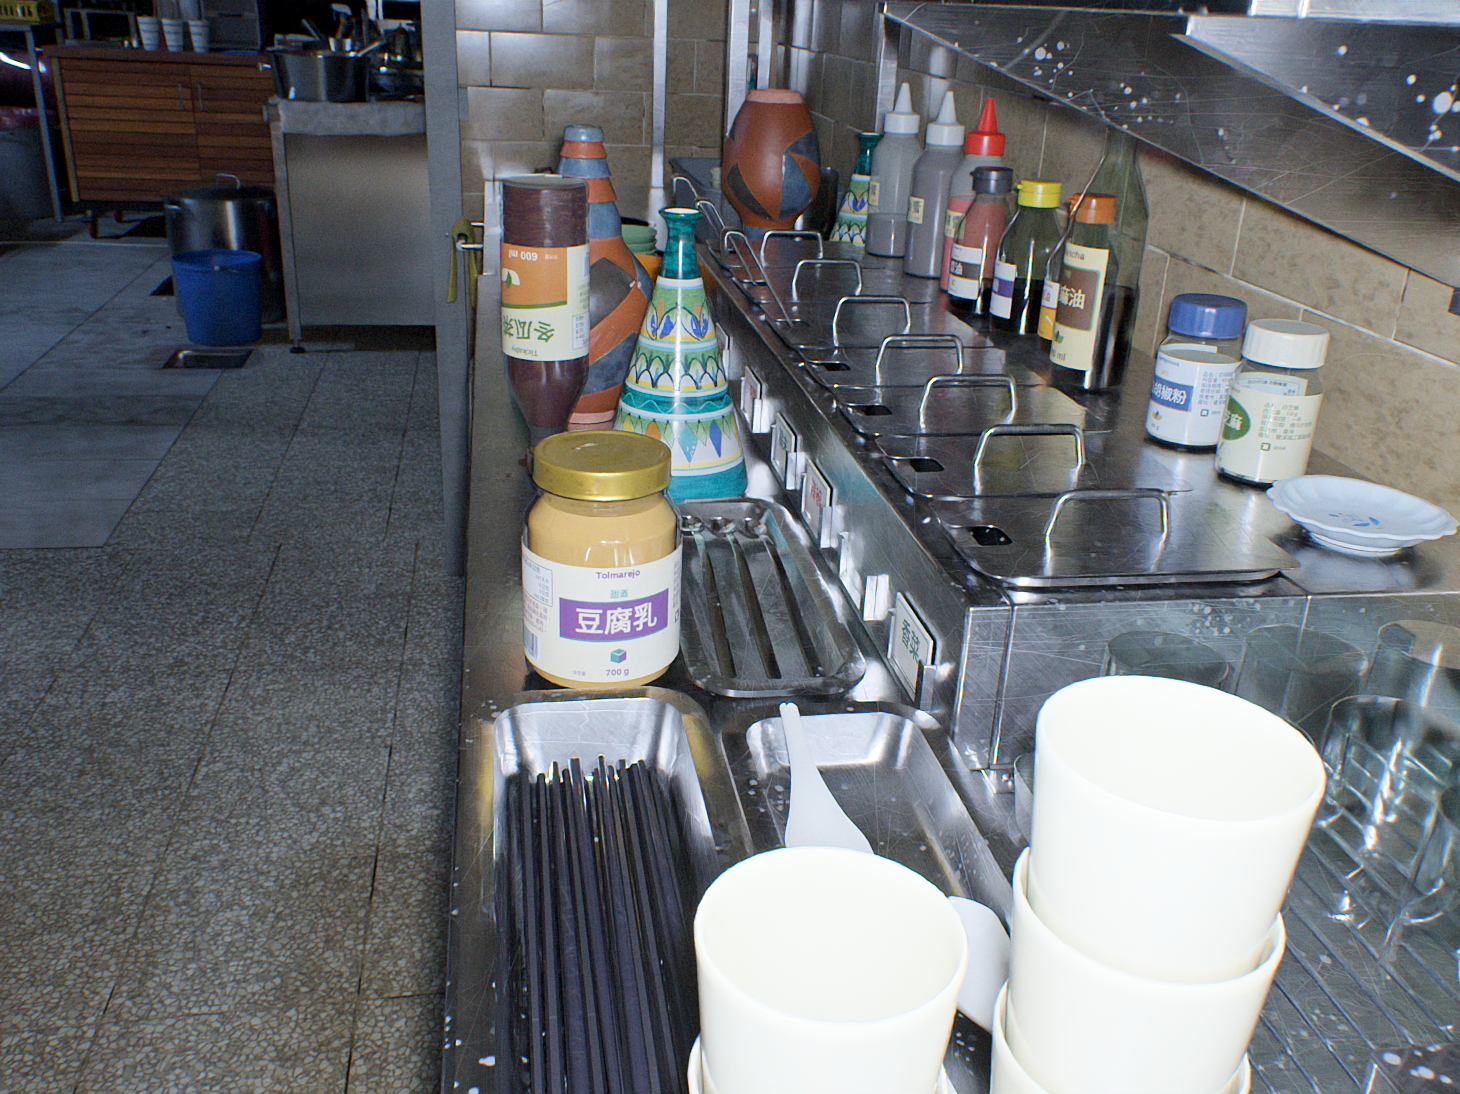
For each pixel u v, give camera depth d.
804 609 0.842
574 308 1.004
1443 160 0.396
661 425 0.994
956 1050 0.502
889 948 0.334
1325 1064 0.505
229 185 4.865
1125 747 0.338
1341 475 0.859
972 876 0.581
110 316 4.909
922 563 0.714
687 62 2.641
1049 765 0.299
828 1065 0.281
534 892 0.555
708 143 2.709
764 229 1.706
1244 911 0.289
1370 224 0.739
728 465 1.019
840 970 0.343
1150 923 0.290
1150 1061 0.303
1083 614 0.658
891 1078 0.287
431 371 4.427
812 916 0.339
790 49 2.545
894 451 0.838
